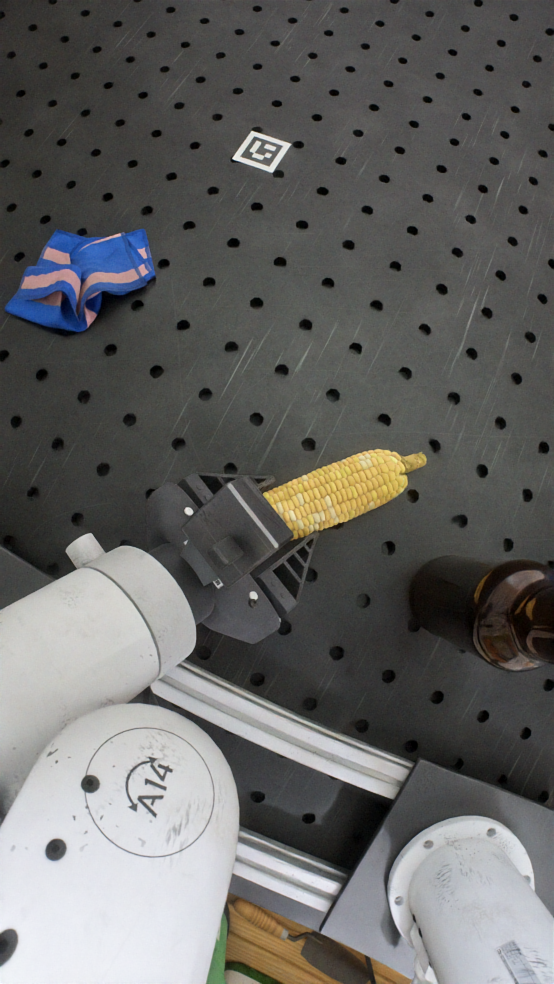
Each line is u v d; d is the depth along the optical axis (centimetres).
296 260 45.9
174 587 25.5
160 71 50.4
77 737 14.4
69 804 12.4
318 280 45.6
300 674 40.5
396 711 39.9
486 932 25.2
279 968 81.3
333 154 47.9
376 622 41.1
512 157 48.2
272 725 37.0
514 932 24.8
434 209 46.9
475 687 40.1
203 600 28.1
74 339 44.8
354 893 34.1
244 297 45.3
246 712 37.1
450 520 42.3
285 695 40.2
